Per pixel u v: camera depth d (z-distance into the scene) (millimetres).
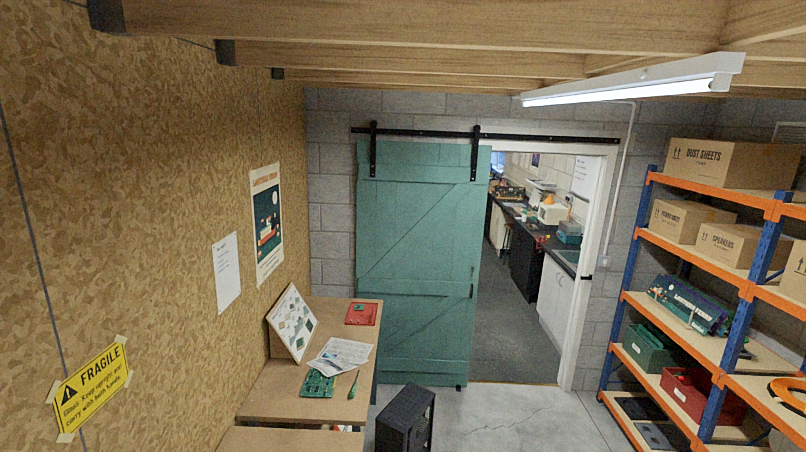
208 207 1419
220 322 1552
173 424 1255
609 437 2818
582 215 4575
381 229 2876
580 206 4637
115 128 953
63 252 822
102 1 876
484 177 2731
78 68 839
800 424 1628
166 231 1175
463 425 2874
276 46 1440
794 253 1661
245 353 1819
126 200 1001
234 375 1707
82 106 854
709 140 2132
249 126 1754
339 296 3088
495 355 3742
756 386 1858
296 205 2566
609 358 3032
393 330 3119
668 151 2460
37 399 777
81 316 875
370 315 2619
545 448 2701
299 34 888
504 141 2712
